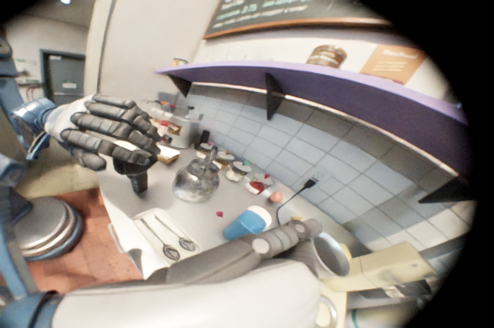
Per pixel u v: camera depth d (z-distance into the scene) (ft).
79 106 0.382
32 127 0.502
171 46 1.660
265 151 1.803
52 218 1.950
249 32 1.112
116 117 0.449
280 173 1.723
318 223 0.313
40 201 2.104
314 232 0.293
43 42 2.746
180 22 1.247
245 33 1.158
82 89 7.099
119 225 0.793
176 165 1.745
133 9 0.788
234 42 1.361
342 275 0.327
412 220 0.564
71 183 3.793
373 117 0.611
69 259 1.956
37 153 0.597
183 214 1.063
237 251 0.220
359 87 0.419
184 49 1.818
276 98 1.205
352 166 1.015
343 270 0.362
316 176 1.278
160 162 1.695
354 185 1.032
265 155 1.825
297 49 0.891
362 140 0.870
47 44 2.971
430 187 0.438
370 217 0.913
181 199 1.214
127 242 0.709
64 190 3.444
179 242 0.792
